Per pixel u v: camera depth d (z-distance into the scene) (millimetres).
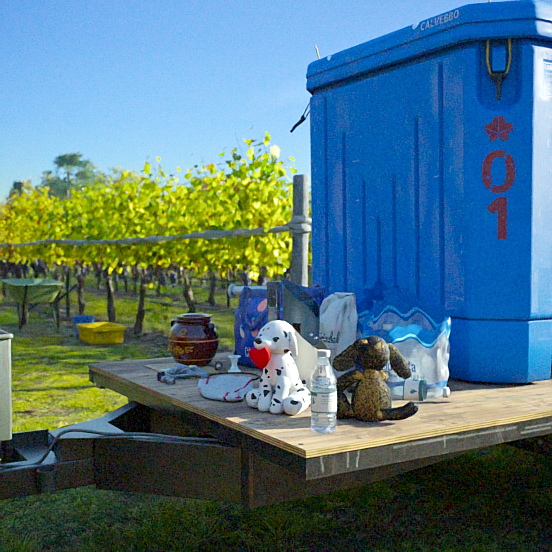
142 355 7400
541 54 2496
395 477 3438
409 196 2776
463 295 2563
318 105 3245
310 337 2314
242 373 2808
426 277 2712
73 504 3079
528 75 2478
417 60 2753
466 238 2546
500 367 2539
